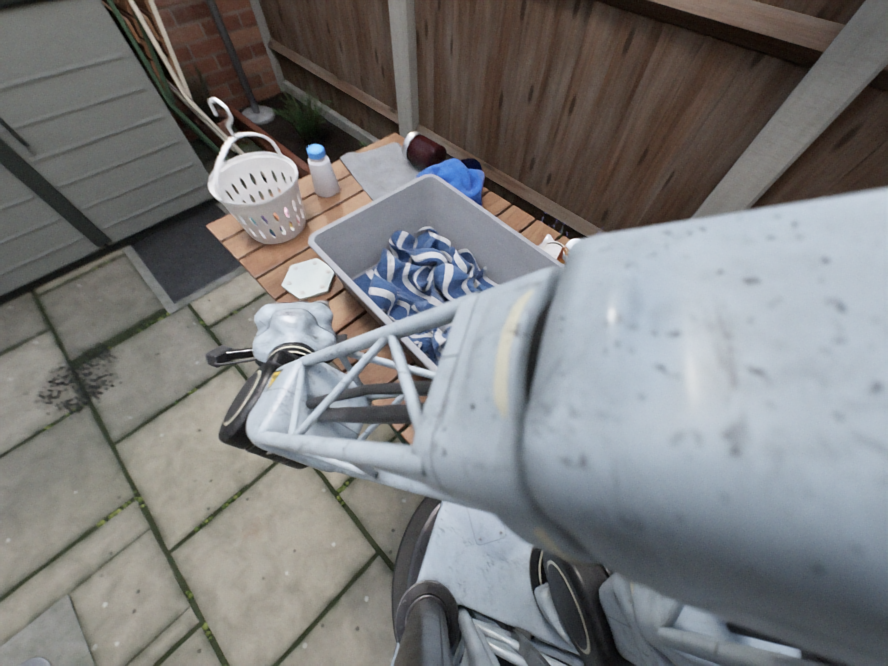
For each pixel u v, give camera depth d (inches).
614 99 40.29
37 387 51.71
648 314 2.71
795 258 2.51
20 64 45.16
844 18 26.32
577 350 2.74
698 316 2.56
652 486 2.07
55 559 40.94
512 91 48.72
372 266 28.72
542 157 51.71
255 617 38.50
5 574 39.91
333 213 32.30
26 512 43.22
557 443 2.45
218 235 30.38
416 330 6.11
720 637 9.37
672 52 34.19
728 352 2.29
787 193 34.50
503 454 3.00
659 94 37.02
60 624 37.77
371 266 28.67
